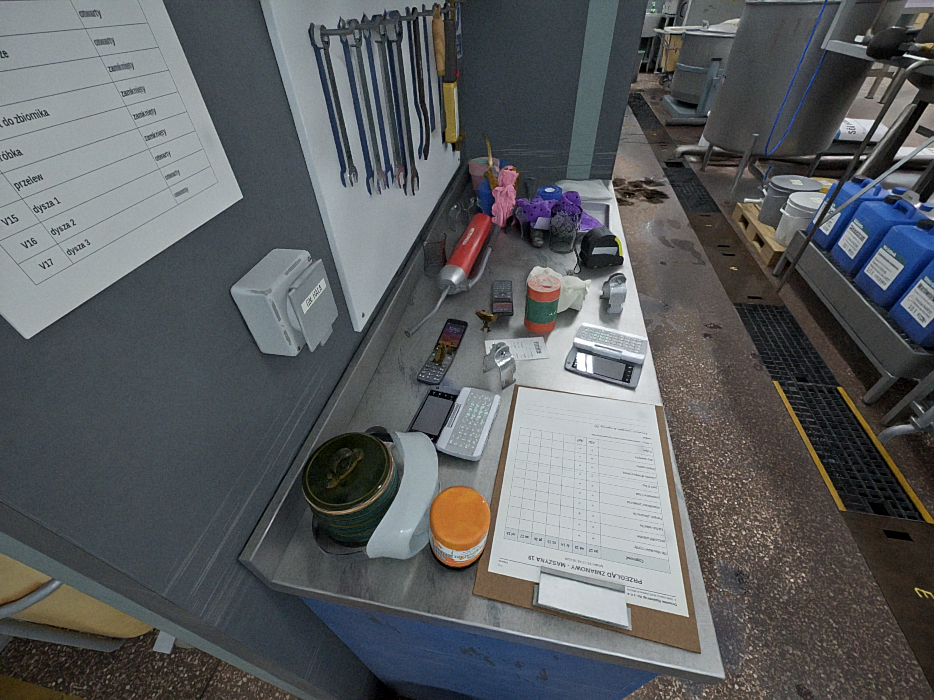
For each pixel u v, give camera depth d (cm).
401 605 43.1
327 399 58.4
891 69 735.8
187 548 35.7
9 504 22.9
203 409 35.9
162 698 108.1
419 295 87.0
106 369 27.3
